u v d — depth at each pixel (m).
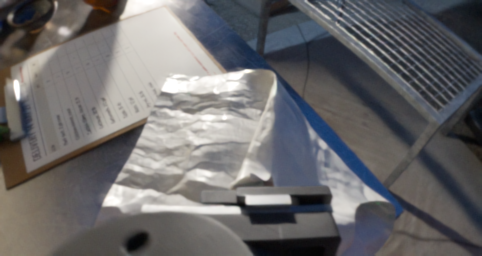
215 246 0.057
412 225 1.222
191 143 0.337
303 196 0.165
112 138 0.360
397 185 1.341
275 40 1.904
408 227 1.217
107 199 0.303
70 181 0.325
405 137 1.510
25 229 0.286
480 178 1.372
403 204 1.283
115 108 0.385
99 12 0.520
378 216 0.314
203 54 0.452
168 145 0.347
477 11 2.563
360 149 1.452
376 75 1.777
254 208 0.159
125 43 0.462
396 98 1.674
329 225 0.151
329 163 0.309
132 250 0.067
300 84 1.686
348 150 0.369
